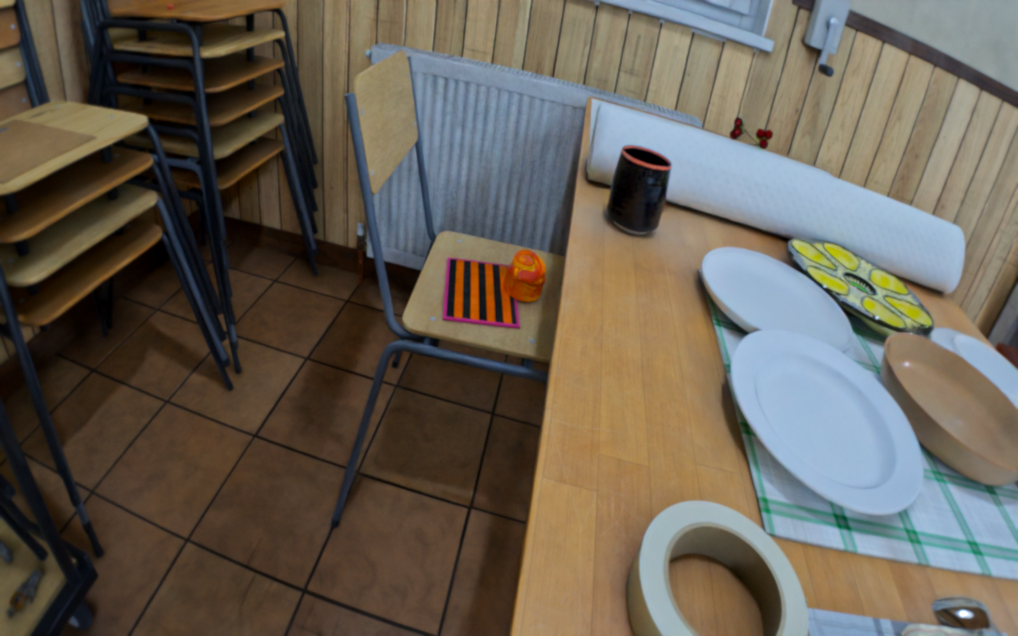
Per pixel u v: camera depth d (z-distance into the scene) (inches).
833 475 15.12
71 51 45.64
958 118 50.92
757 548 11.84
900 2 47.20
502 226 64.27
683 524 12.13
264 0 52.20
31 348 47.24
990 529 14.37
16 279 27.98
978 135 51.11
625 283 23.04
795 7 50.20
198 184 48.95
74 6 44.45
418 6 57.23
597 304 21.24
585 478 14.14
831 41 48.47
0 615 24.84
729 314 20.97
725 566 12.52
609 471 14.47
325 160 68.07
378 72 34.61
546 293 43.98
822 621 11.45
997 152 51.31
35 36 40.61
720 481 14.80
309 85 63.55
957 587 12.55
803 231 30.52
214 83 45.80
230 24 55.20
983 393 19.56
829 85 53.05
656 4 52.09
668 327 20.87
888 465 15.47
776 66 53.44
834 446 16.11
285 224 73.71
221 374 52.09
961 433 18.01
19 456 22.61
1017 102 47.94
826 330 22.32
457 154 60.98
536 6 55.35
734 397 17.87
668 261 25.63
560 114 56.90
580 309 20.72
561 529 12.73
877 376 20.76
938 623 11.58
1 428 21.21
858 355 21.86
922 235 29.58
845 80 52.40
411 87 42.35
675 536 11.83
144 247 38.92
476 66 55.88
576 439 15.23
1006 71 47.02
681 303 22.59
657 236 27.77
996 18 44.91
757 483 14.80
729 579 12.22
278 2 51.72
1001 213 54.32
